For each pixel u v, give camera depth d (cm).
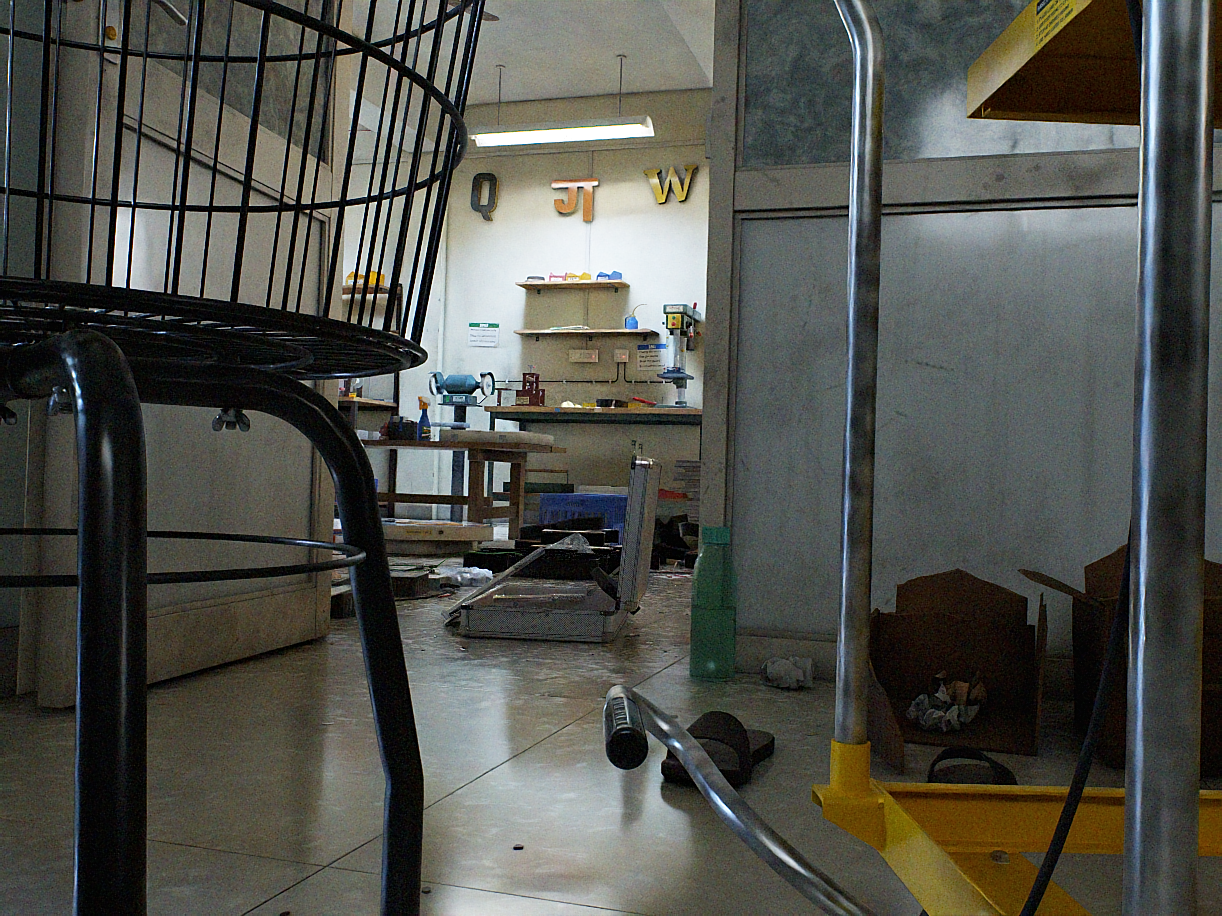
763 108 209.6
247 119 194.8
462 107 52.7
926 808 75.0
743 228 209.8
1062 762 144.4
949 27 200.1
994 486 195.4
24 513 151.5
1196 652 34.3
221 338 44.3
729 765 129.9
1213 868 104.9
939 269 199.2
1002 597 178.7
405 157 849.1
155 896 89.8
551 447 588.7
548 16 669.1
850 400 74.1
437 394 797.6
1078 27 70.6
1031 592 193.2
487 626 237.8
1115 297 190.6
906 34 202.3
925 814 75.0
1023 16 68.6
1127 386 189.6
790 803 121.8
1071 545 191.5
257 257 201.3
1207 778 138.6
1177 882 34.0
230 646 193.5
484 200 828.8
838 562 202.9
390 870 59.2
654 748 144.8
